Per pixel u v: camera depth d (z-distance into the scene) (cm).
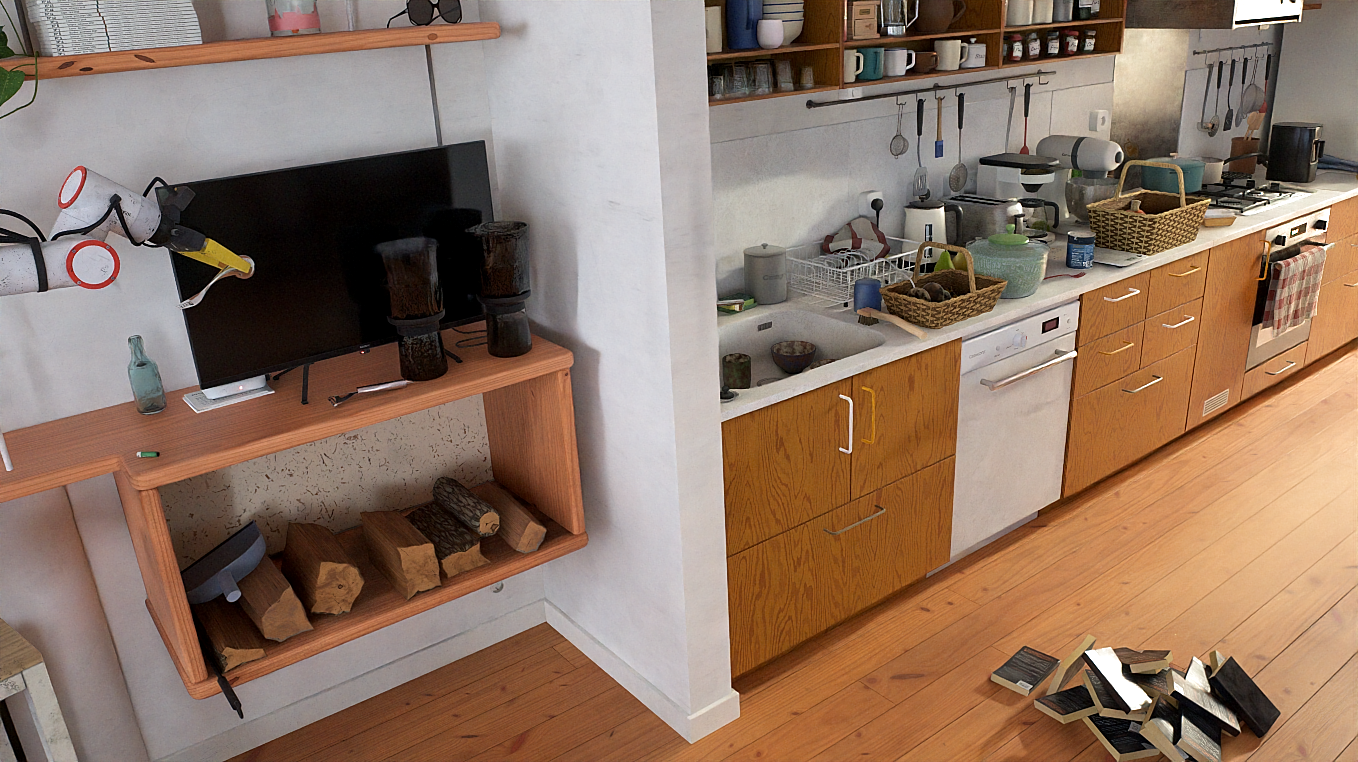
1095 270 334.1
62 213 167.7
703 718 259.2
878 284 300.3
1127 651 272.1
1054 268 338.8
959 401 296.9
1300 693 263.1
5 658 152.4
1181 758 231.1
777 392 247.5
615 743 261.0
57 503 217.4
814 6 290.6
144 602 239.8
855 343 294.9
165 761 251.5
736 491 249.0
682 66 205.2
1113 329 338.4
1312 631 287.4
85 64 181.6
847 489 274.8
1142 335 351.5
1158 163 351.0
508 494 268.4
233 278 212.1
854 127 339.0
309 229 219.1
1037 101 395.6
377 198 226.4
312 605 224.7
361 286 229.5
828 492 270.3
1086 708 256.3
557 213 246.5
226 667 210.0
